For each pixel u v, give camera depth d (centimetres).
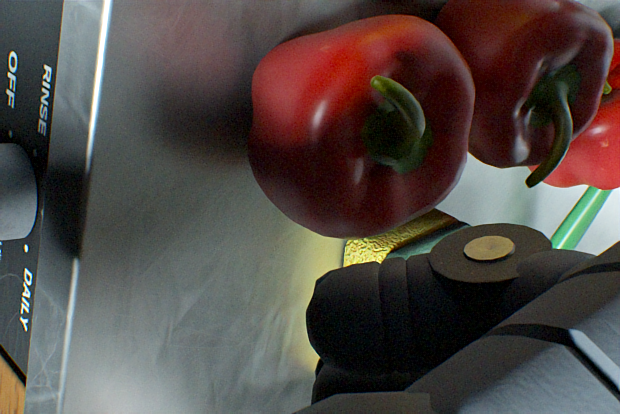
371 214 24.6
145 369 29.6
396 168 25.1
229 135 28.0
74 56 24.3
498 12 29.6
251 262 31.5
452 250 12.3
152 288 28.3
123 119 24.6
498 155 31.0
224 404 33.9
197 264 29.4
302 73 23.3
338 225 24.6
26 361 33.1
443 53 24.8
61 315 26.5
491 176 42.8
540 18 28.7
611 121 35.0
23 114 31.3
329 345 12.2
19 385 34.1
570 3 29.6
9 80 32.0
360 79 22.8
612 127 35.0
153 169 26.2
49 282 27.0
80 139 24.4
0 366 35.4
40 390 28.4
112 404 29.1
